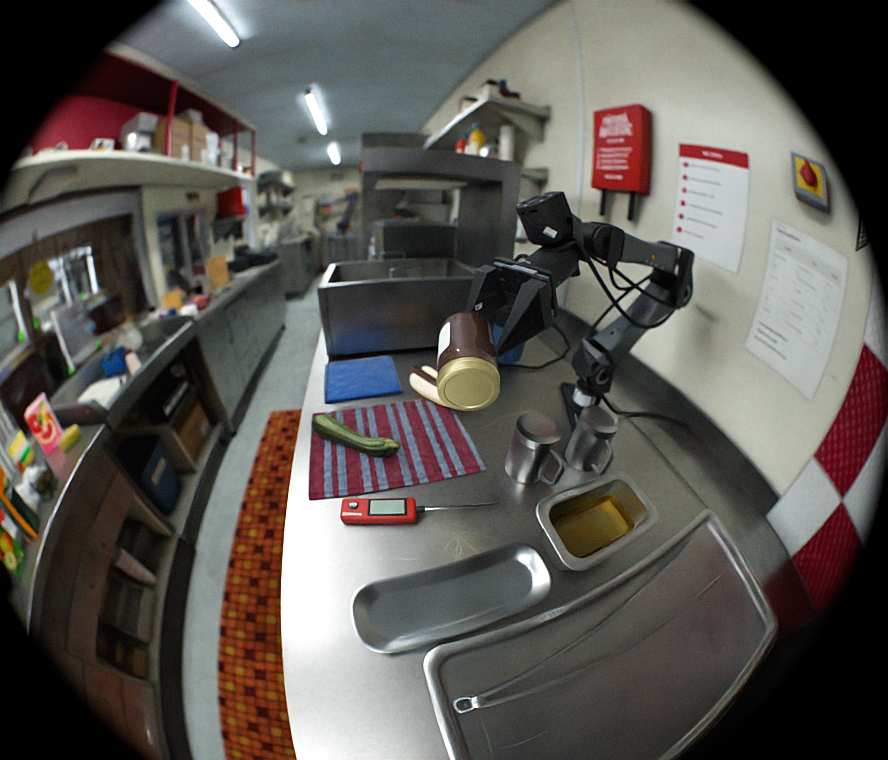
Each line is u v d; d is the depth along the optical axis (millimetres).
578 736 102
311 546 324
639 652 172
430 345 777
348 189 4712
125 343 845
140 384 675
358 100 1586
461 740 125
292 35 516
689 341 498
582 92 514
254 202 2886
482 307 391
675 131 311
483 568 306
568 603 241
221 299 1374
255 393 1939
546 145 819
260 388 1995
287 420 1700
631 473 420
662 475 406
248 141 2012
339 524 357
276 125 1793
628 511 324
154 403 962
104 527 422
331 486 406
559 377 688
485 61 921
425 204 1938
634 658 168
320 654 206
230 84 786
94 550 338
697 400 489
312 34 556
